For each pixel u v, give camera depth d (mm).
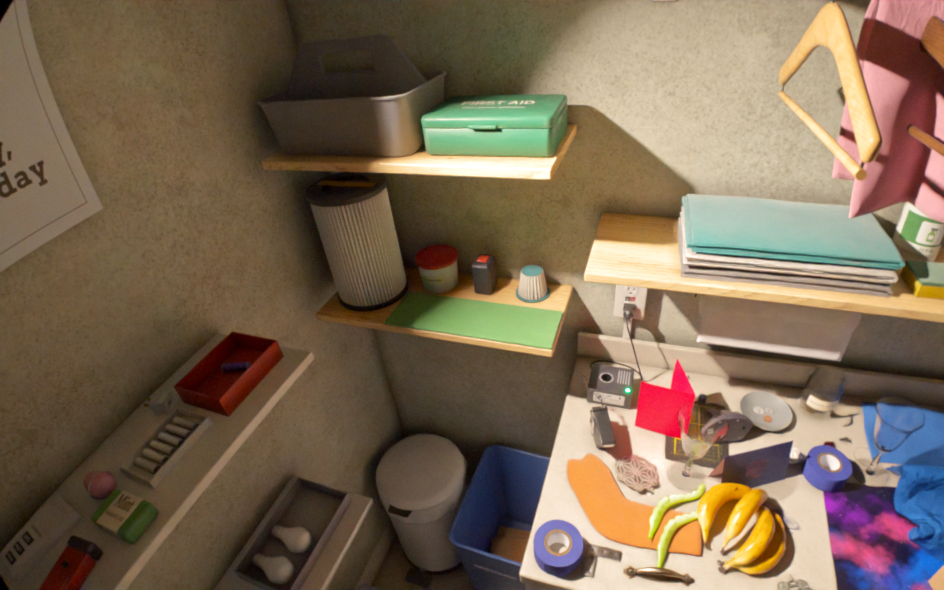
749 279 787
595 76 890
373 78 896
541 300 1132
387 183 1183
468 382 1524
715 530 846
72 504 623
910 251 781
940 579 658
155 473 645
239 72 906
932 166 531
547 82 924
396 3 923
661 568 778
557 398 1434
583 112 936
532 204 1088
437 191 1150
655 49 829
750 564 762
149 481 634
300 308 1181
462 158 843
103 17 631
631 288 1093
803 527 824
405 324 1096
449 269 1167
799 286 764
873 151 386
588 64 881
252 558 1027
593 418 1014
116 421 746
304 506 1138
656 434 1036
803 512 848
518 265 1199
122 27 665
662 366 1191
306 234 1169
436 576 1684
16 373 584
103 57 647
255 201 999
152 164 761
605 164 982
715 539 832
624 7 805
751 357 1099
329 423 1354
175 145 798
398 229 1256
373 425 1597
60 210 611
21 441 593
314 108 862
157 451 690
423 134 905
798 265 747
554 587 809
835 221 779
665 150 926
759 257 770
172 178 803
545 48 889
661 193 978
